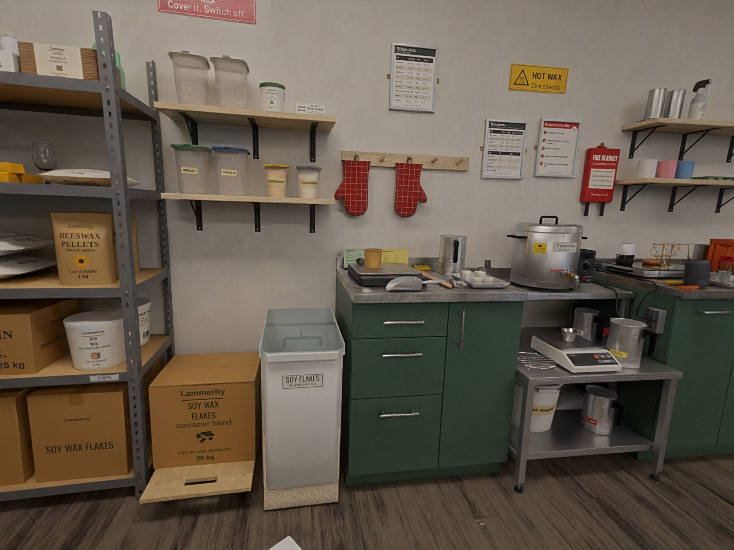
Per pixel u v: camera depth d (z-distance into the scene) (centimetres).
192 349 203.6
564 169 220.8
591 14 208.3
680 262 245.3
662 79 222.2
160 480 156.5
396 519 155.2
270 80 186.6
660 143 229.5
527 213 223.0
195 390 159.4
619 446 182.3
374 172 203.3
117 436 158.6
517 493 171.7
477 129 208.8
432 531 150.2
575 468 190.0
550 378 162.7
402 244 213.2
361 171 195.0
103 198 183.4
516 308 163.0
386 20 190.8
